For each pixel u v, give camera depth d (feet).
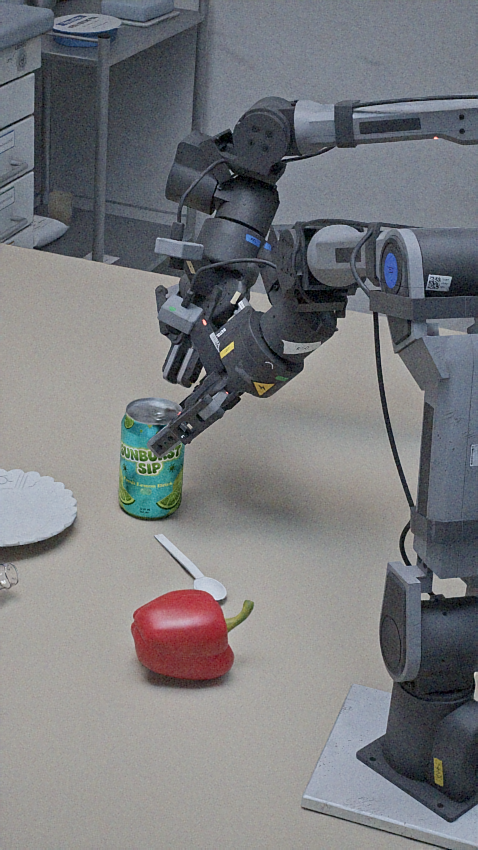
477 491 3.550
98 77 9.736
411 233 3.498
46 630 4.396
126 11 10.681
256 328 4.640
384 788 3.809
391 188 11.614
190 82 11.829
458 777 3.723
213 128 11.924
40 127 12.462
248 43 11.528
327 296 4.498
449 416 3.472
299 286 4.357
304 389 6.013
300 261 4.334
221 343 4.703
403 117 4.772
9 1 8.430
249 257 4.983
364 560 4.872
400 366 6.284
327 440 5.624
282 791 3.834
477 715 3.694
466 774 3.714
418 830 3.687
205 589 4.641
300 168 11.808
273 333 4.584
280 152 4.893
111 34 10.103
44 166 12.268
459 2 10.843
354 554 4.901
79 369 6.033
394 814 3.724
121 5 10.679
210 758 3.930
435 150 11.365
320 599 4.647
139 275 7.011
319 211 11.903
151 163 12.244
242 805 3.775
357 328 6.621
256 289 12.389
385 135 4.813
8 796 3.744
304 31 11.335
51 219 11.651
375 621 4.559
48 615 4.465
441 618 3.652
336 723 4.033
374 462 5.491
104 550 4.815
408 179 11.535
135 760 3.902
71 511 4.875
